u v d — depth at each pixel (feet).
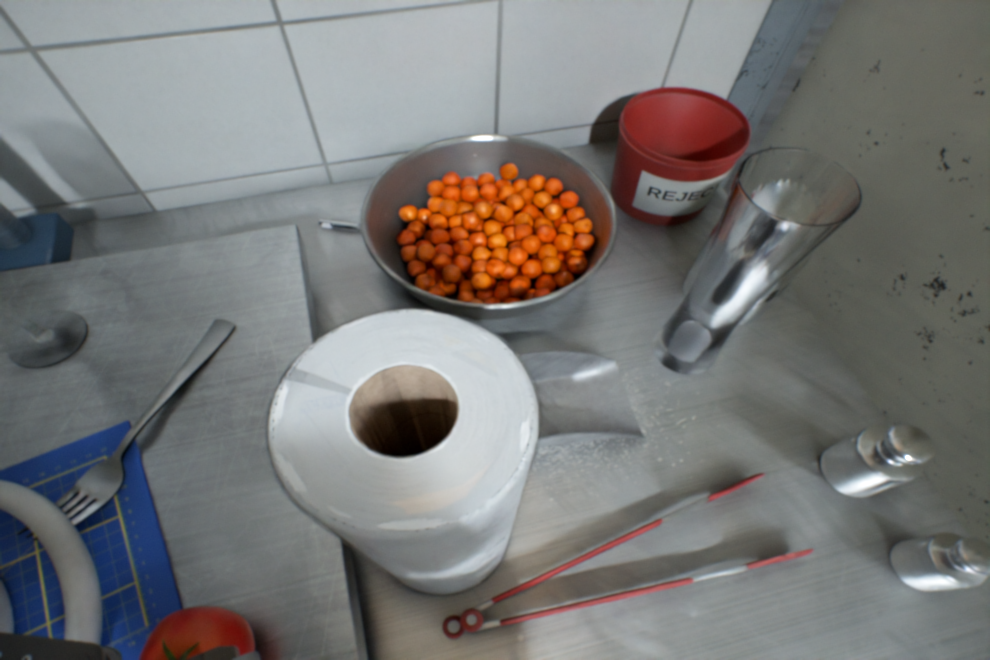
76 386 1.429
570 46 1.963
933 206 1.855
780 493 1.573
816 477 1.600
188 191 2.104
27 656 0.631
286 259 1.662
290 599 1.176
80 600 1.075
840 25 2.051
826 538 1.510
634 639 1.374
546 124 2.247
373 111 1.999
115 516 1.250
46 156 1.846
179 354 1.485
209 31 1.634
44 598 1.161
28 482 1.287
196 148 1.954
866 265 2.166
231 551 1.225
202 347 1.483
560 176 1.976
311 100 1.901
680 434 1.663
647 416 1.692
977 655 1.373
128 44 1.608
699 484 1.583
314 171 2.168
